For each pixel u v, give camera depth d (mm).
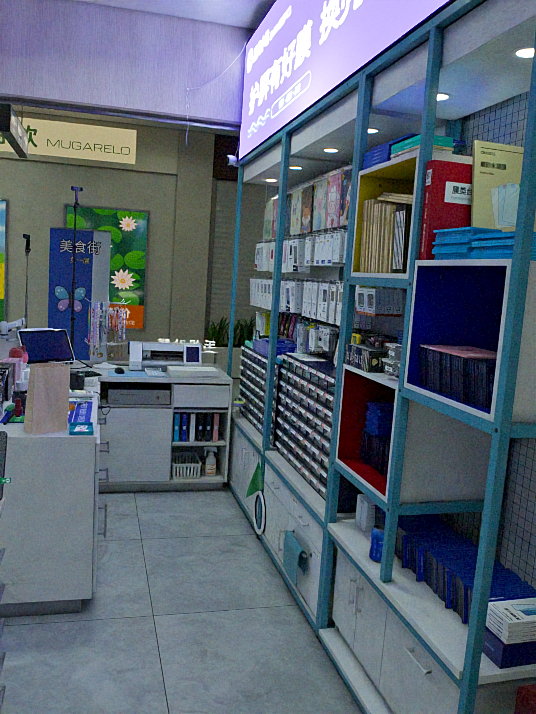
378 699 2134
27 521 2550
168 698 2174
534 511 1981
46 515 2566
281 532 3086
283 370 3375
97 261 8474
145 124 8534
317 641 2585
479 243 1584
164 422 4127
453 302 1917
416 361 1913
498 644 1594
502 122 2196
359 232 2335
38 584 2598
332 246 2991
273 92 3511
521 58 1681
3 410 2915
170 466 4200
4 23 3844
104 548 3320
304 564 2754
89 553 2635
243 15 4013
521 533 2038
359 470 2302
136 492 4191
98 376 3985
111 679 2254
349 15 2432
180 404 4138
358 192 2314
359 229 2333
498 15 1554
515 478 2078
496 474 1474
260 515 3536
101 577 3005
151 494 4173
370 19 2235
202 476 4338
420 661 1850
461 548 2062
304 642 2572
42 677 2236
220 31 4180
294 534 2951
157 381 4077
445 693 1712
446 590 1877
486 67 1785
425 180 1853
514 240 1426
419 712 1843
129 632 2561
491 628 1642
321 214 3234
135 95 4103
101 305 4246
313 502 2719
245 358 4252
